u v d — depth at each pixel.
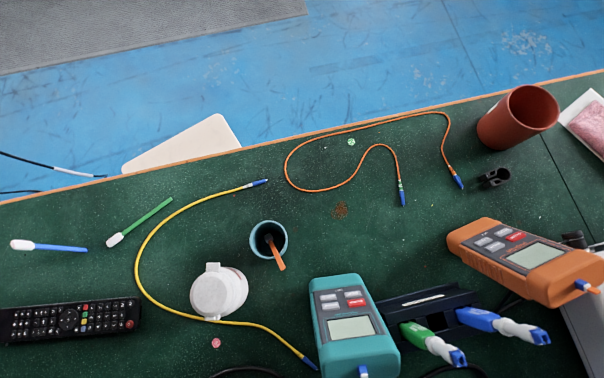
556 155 0.508
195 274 0.459
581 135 0.510
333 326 0.337
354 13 1.469
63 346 0.433
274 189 0.496
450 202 0.487
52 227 0.481
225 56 1.405
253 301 0.448
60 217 0.486
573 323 0.409
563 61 1.382
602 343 0.373
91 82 1.372
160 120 1.314
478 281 0.453
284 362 0.425
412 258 0.463
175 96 1.347
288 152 0.514
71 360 0.427
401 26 1.445
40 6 1.496
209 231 0.477
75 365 0.426
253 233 0.410
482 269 0.393
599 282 0.316
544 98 0.454
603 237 0.470
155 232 0.477
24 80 1.378
